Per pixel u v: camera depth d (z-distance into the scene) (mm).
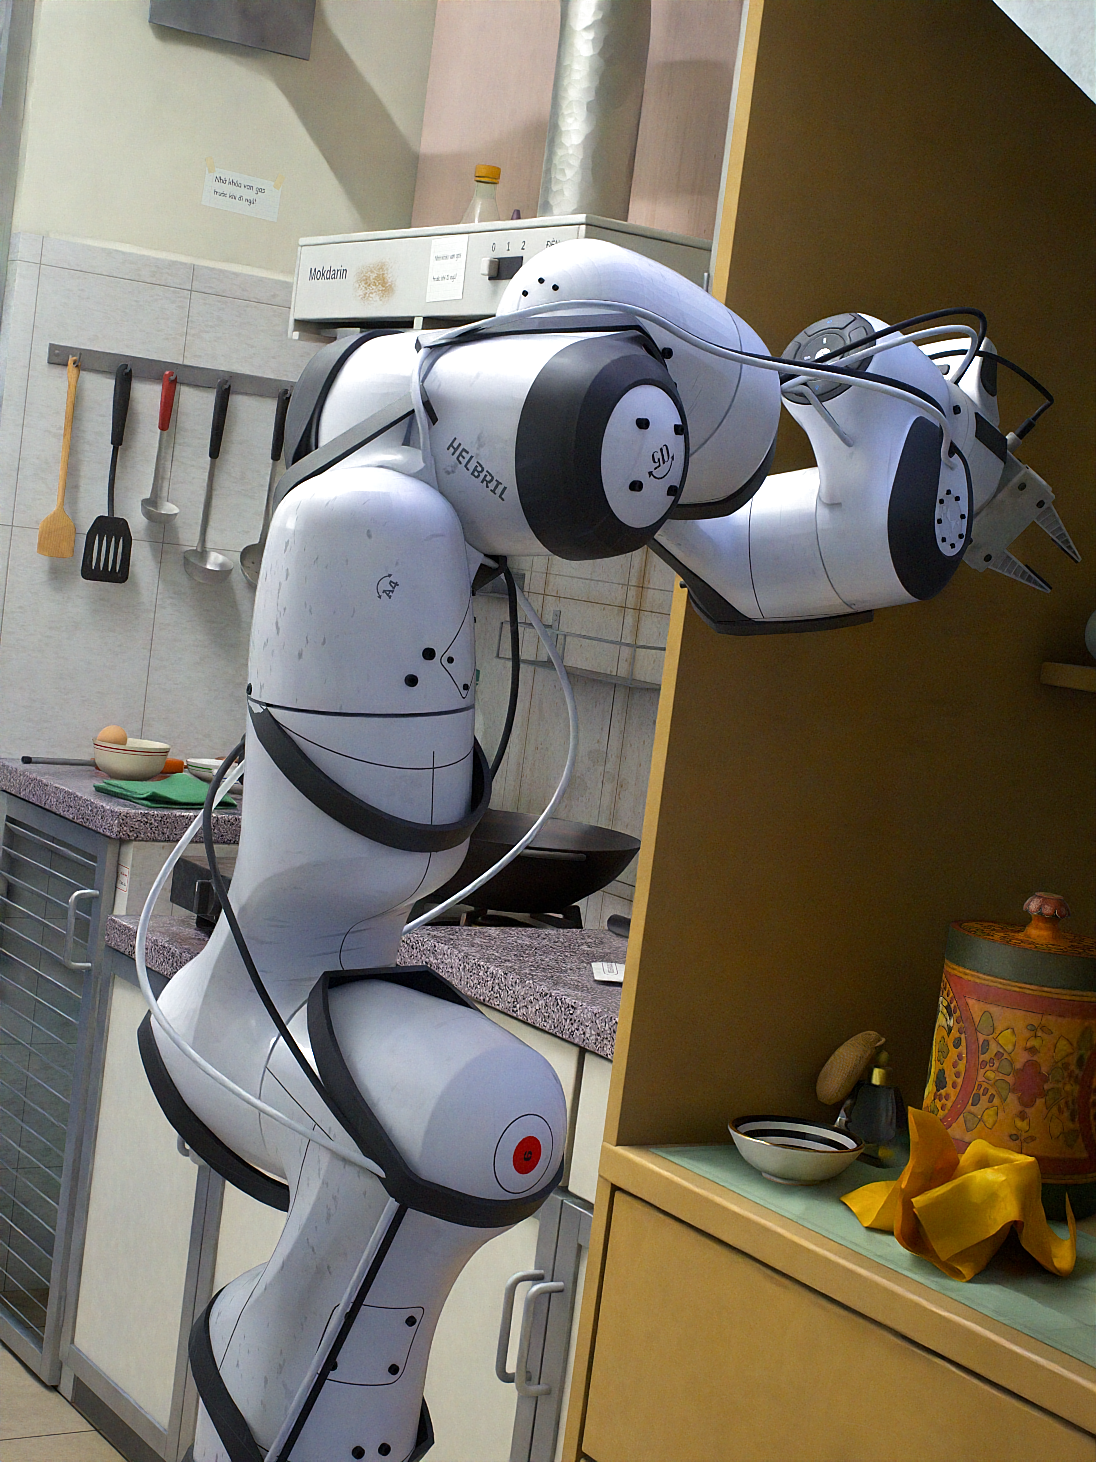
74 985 3784
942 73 1853
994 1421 1473
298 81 3852
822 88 1793
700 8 3341
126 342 3742
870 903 1927
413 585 1107
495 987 2449
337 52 3882
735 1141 1775
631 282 1220
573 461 1112
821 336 1492
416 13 3949
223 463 3858
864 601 1500
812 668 1863
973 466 1564
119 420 3720
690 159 3339
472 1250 1133
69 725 3777
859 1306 1577
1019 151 1905
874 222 1837
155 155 3740
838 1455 1591
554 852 2773
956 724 1951
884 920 1938
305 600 1105
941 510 1478
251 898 1143
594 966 2494
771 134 1774
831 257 1819
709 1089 1864
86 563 3717
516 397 1131
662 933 1819
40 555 3713
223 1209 2970
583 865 2837
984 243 1899
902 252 1855
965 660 1947
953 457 1500
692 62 3349
